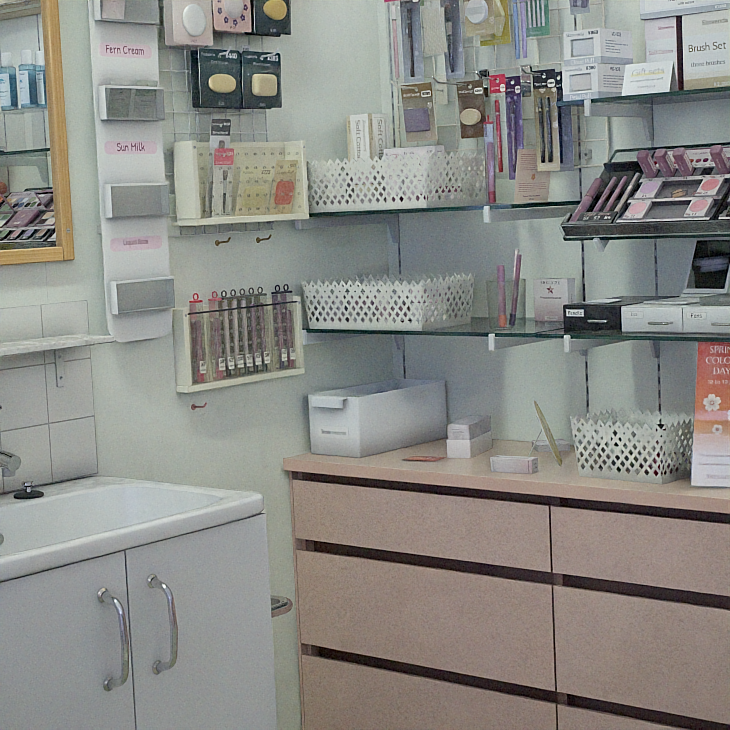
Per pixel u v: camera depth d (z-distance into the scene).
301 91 3.114
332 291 3.163
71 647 2.180
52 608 2.152
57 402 2.661
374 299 2.980
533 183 2.968
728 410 2.592
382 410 3.099
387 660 3.056
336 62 3.192
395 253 3.323
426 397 3.206
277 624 3.103
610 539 2.652
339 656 3.136
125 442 2.787
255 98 2.936
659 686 2.621
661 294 2.931
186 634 2.347
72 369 2.683
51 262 2.650
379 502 2.969
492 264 3.167
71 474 2.688
